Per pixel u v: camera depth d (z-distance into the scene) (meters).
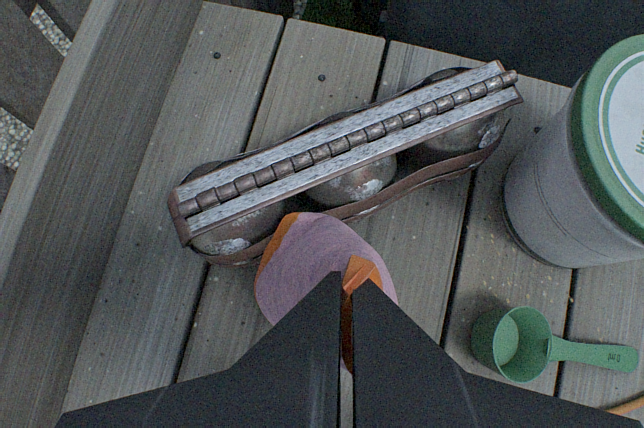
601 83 0.241
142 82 0.352
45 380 0.311
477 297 0.363
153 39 0.351
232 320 0.359
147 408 0.060
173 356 0.353
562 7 0.573
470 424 0.056
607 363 0.338
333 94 0.402
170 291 0.364
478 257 0.370
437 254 0.371
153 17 0.341
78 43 0.279
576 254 0.310
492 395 0.061
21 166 0.261
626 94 0.239
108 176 0.338
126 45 0.316
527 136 0.393
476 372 0.350
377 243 0.373
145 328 0.358
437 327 0.358
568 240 0.299
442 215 0.378
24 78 0.363
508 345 0.348
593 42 0.623
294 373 0.068
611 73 0.242
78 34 0.281
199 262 0.369
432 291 0.364
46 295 0.293
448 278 0.367
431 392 0.063
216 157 0.389
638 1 0.523
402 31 0.715
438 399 0.061
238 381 0.066
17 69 0.353
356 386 0.064
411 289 0.365
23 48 0.353
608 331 0.357
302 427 0.056
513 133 0.394
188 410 0.059
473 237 0.373
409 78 0.406
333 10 1.357
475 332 0.336
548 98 0.402
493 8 0.610
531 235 0.338
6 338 0.260
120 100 0.327
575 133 0.240
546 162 0.287
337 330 0.080
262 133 0.394
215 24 0.419
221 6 0.424
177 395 0.063
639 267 0.368
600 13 0.563
